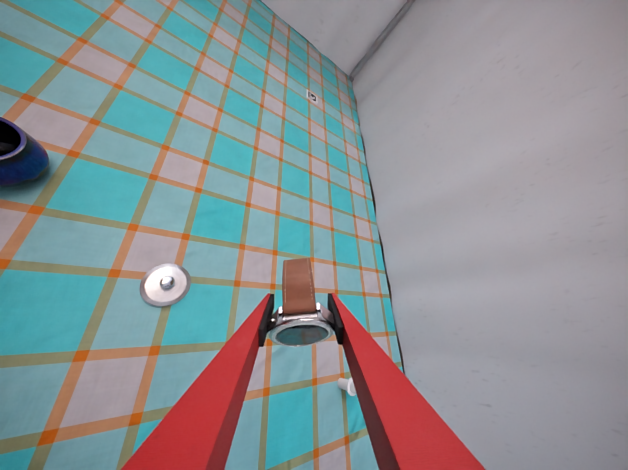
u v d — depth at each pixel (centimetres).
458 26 68.3
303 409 38.1
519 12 54.2
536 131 45.4
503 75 53.4
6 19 34.1
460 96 61.7
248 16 78.1
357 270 60.6
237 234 43.4
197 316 34.1
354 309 54.3
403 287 62.9
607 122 37.4
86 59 39.0
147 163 38.4
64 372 24.5
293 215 54.2
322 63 101.5
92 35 41.3
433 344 52.2
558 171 41.4
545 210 41.6
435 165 63.7
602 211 35.6
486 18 60.7
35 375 23.3
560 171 41.2
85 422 24.1
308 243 53.6
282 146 61.8
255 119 59.4
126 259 31.6
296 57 88.1
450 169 59.3
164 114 43.9
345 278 56.6
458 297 49.9
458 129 60.2
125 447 25.0
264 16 85.3
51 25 37.7
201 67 54.9
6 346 22.9
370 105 97.0
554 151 42.1
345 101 100.5
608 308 32.8
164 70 48.0
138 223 34.1
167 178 39.4
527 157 45.3
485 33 60.3
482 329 44.8
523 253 42.6
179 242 36.6
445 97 65.8
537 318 38.6
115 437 24.9
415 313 57.1
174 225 37.1
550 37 47.3
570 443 32.9
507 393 39.8
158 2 54.7
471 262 49.7
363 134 96.1
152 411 27.4
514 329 40.8
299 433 36.3
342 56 107.7
